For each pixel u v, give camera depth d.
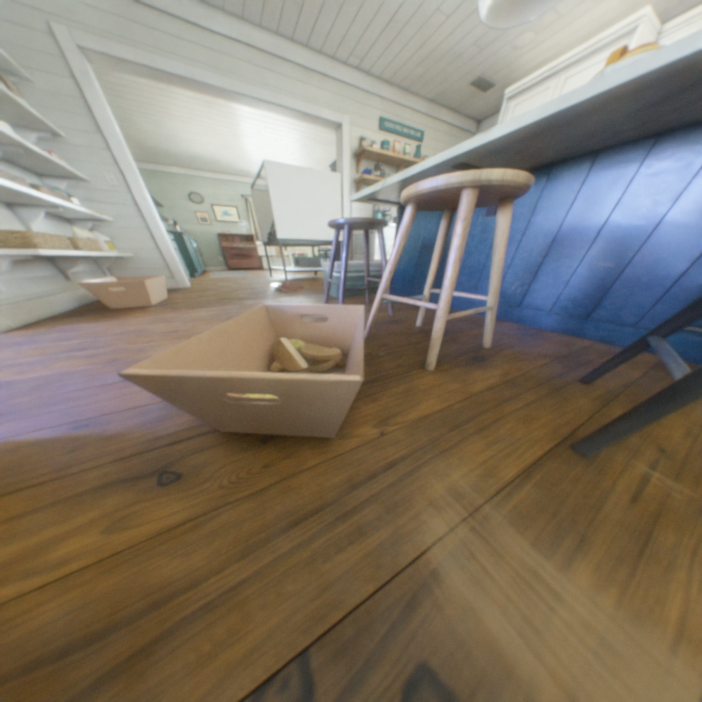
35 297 1.262
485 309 0.709
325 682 0.178
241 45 1.786
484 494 0.318
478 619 0.209
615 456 0.378
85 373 0.655
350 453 0.385
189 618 0.210
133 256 2.163
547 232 0.929
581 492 0.321
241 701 0.173
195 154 3.950
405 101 2.497
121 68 1.652
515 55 2.024
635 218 0.727
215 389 0.299
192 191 4.765
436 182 0.485
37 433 0.431
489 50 1.974
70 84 1.542
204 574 0.239
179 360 0.371
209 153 3.914
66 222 1.760
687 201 0.641
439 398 0.535
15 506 0.305
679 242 0.671
